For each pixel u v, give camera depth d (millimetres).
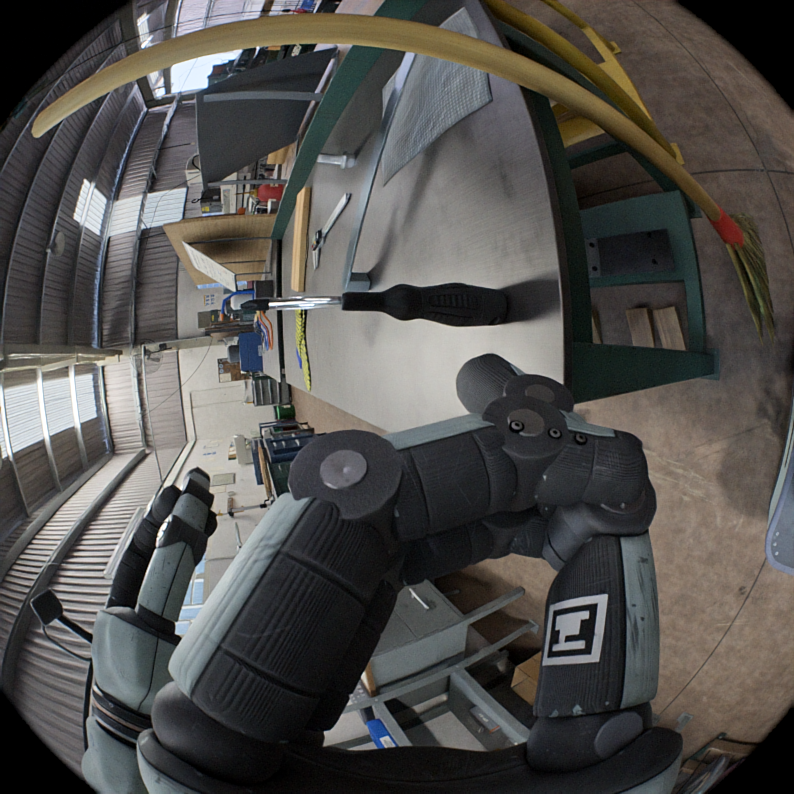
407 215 294
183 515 175
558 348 170
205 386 6320
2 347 1171
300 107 570
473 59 108
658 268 533
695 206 477
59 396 3585
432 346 287
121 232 4779
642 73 360
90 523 2644
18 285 1943
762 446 429
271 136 639
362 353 444
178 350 5735
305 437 4167
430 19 168
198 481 213
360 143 378
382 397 399
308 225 698
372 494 59
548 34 213
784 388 357
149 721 75
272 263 1316
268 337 1552
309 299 154
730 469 522
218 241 1206
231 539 2676
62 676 535
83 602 1395
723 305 499
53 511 2543
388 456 66
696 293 472
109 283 4916
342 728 971
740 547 458
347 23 77
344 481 61
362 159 377
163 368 5938
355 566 52
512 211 179
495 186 186
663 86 332
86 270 4148
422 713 1073
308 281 722
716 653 410
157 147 4150
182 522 170
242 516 3148
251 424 6900
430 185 251
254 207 3355
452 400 270
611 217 616
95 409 4991
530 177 158
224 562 2302
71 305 3699
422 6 164
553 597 62
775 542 250
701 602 538
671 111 375
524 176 162
